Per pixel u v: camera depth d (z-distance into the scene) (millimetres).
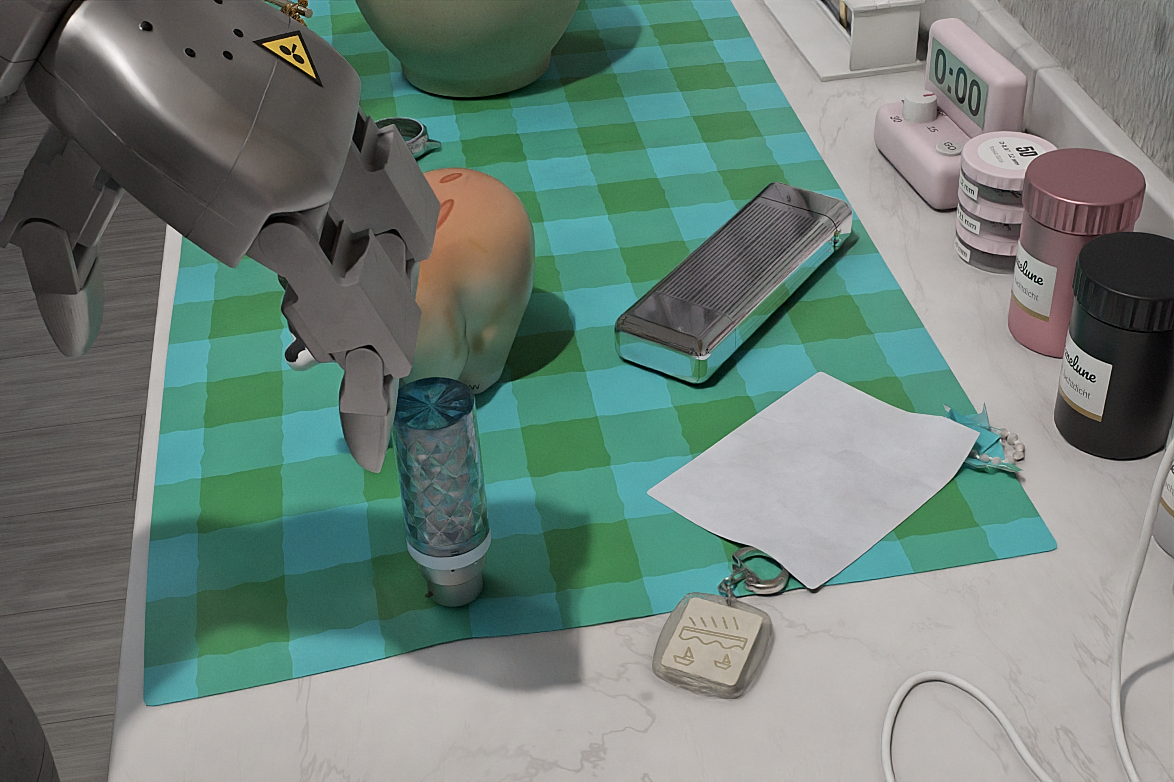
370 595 613
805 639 586
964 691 562
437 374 683
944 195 824
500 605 606
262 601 613
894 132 858
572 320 763
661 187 866
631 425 694
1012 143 771
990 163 756
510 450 683
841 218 788
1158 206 721
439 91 960
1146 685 560
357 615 605
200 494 667
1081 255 636
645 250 813
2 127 2976
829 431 683
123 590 1921
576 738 552
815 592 606
